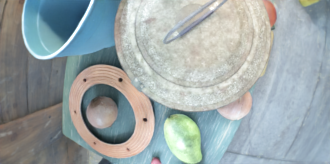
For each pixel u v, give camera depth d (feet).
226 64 0.413
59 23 0.687
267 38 0.403
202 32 0.407
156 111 0.963
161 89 0.479
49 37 0.602
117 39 0.485
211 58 0.413
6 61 0.875
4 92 0.905
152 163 0.953
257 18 0.391
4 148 0.848
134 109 0.915
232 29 0.389
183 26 0.411
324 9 1.818
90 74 0.935
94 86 1.012
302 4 1.939
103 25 0.512
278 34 2.252
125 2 0.460
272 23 0.617
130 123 1.007
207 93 0.454
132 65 0.486
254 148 2.663
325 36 1.946
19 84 1.116
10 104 1.005
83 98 1.046
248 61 0.417
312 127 2.317
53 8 0.611
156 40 0.432
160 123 0.971
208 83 0.443
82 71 0.938
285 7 2.113
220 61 0.409
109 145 0.998
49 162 1.803
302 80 2.264
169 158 1.005
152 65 0.463
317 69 2.133
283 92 2.395
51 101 1.771
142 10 0.440
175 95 0.474
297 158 2.489
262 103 2.512
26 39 0.446
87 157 3.427
